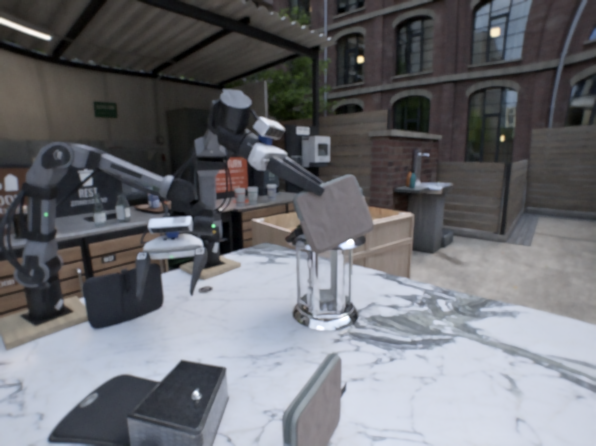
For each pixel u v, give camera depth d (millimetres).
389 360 606
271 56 3920
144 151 4020
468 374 557
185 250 715
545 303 2627
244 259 1198
